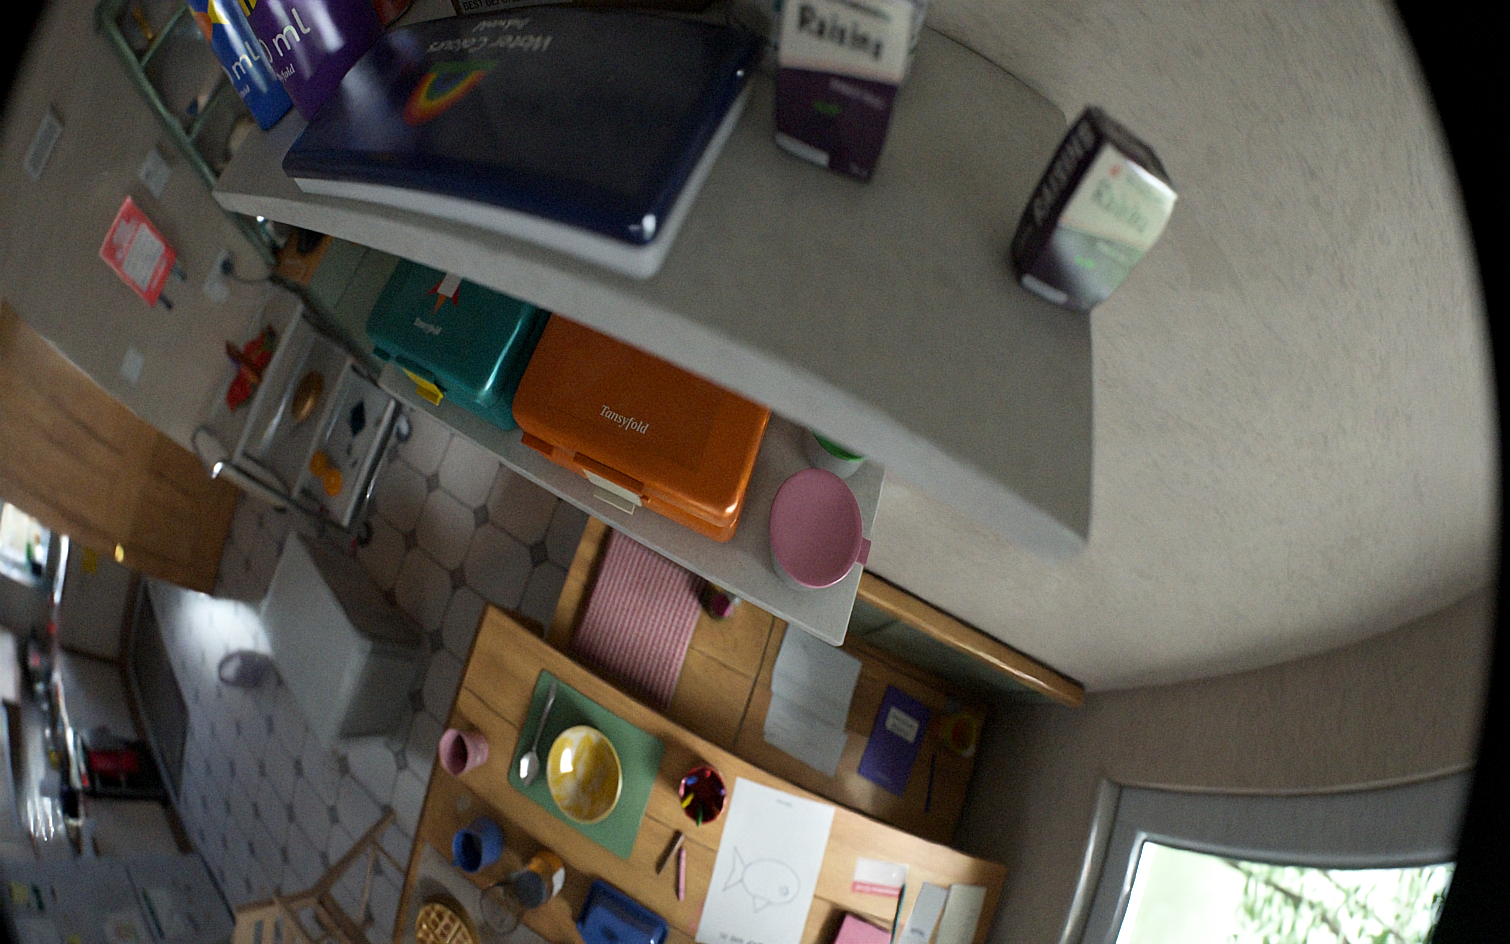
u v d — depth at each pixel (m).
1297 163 0.057
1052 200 0.092
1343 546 0.129
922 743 1.118
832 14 0.085
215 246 0.804
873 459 0.122
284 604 1.223
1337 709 0.155
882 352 0.110
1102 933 0.496
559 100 0.107
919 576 0.727
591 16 0.120
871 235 0.119
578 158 0.100
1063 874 0.637
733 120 0.124
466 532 1.728
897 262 0.117
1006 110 0.141
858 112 0.104
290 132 0.157
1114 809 0.600
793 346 0.110
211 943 0.876
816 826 0.819
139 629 1.511
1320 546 0.156
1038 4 0.117
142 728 1.319
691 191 0.114
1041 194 0.097
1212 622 0.349
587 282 0.115
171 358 0.736
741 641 1.187
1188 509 0.273
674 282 0.114
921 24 0.118
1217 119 0.087
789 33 0.093
